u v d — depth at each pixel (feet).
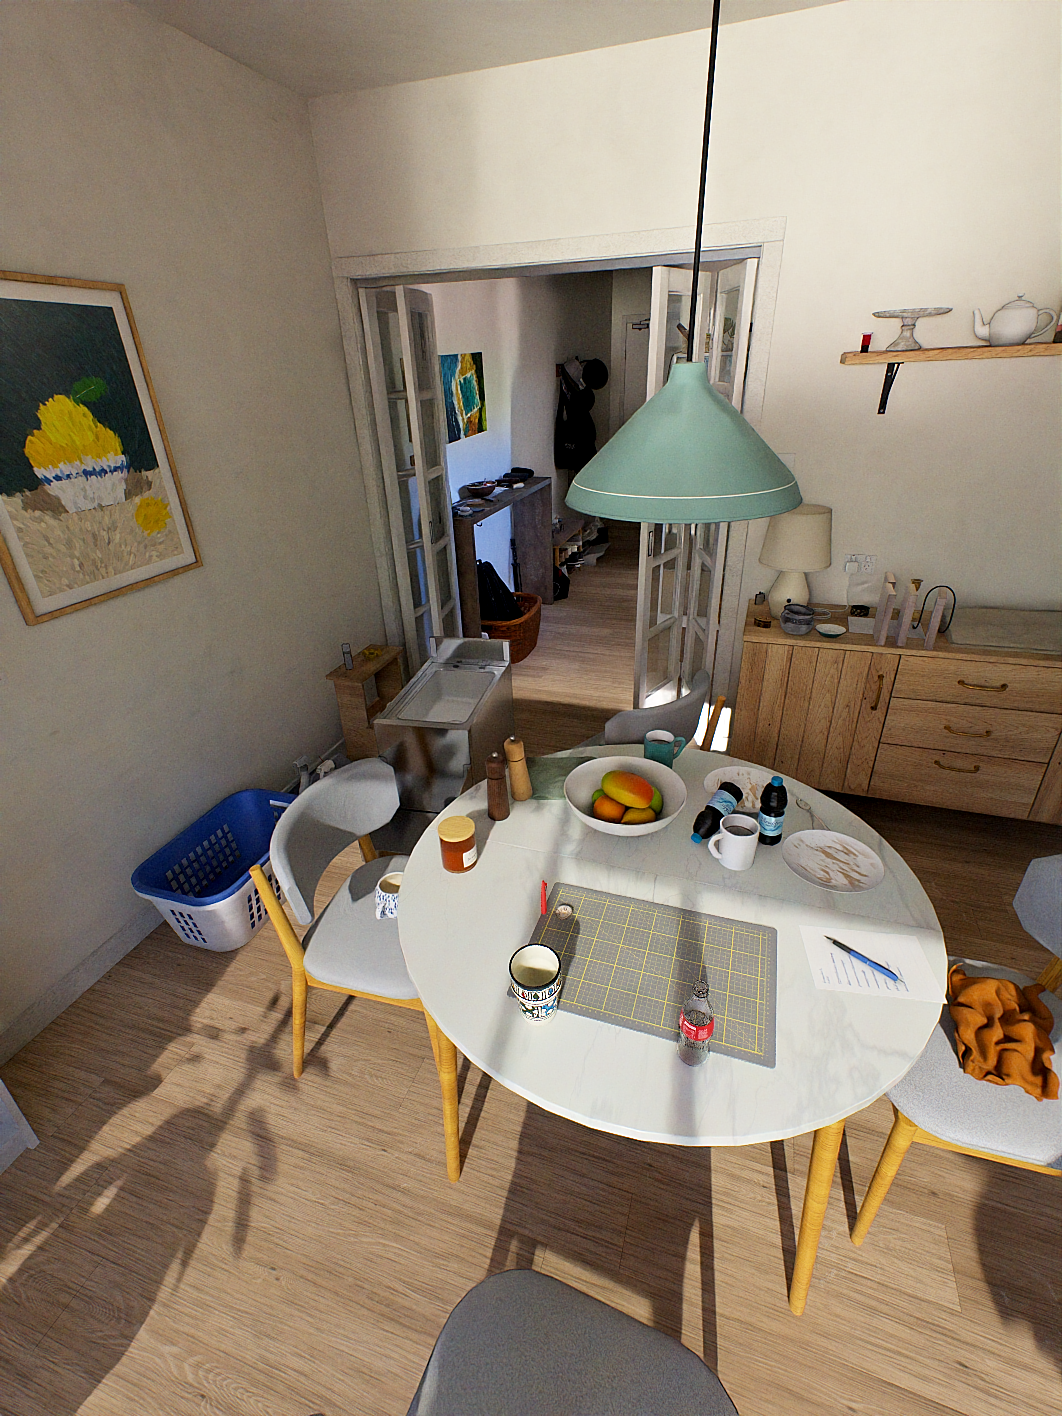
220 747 8.426
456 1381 3.126
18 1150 5.594
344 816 5.810
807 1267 4.286
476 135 8.139
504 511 16.461
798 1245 4.283
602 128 7.723
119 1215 5.183
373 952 5.338
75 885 6.809
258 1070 6.167
